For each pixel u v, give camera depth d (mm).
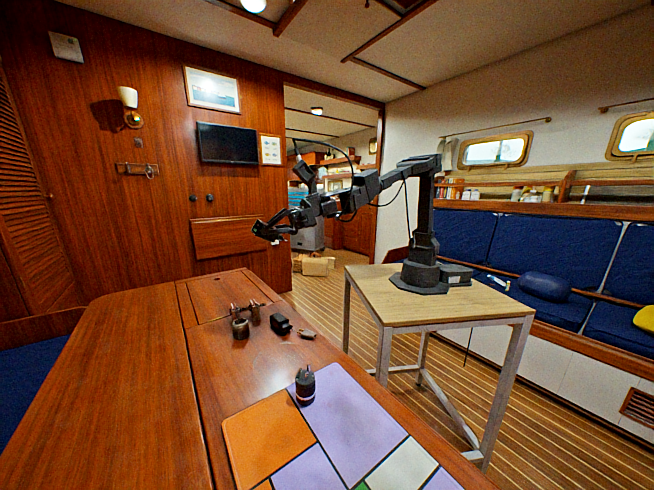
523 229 1607
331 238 4079
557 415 1127
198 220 1785
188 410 395
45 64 1227
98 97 1364
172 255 1778
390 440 345
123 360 511
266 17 1318
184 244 1807
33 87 1222
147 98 1487
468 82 1957
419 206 764
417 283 795
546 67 1574
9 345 956
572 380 1105
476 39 1518
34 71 1212
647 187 1324
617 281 1285
